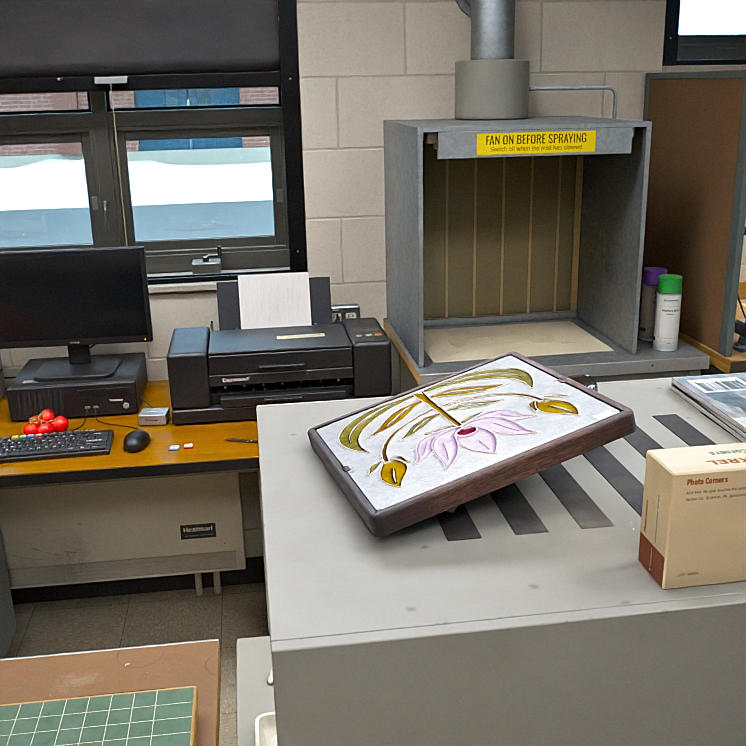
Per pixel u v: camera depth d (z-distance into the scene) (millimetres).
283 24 2546
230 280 2745
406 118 2661
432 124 2297
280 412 691
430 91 2647
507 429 527
